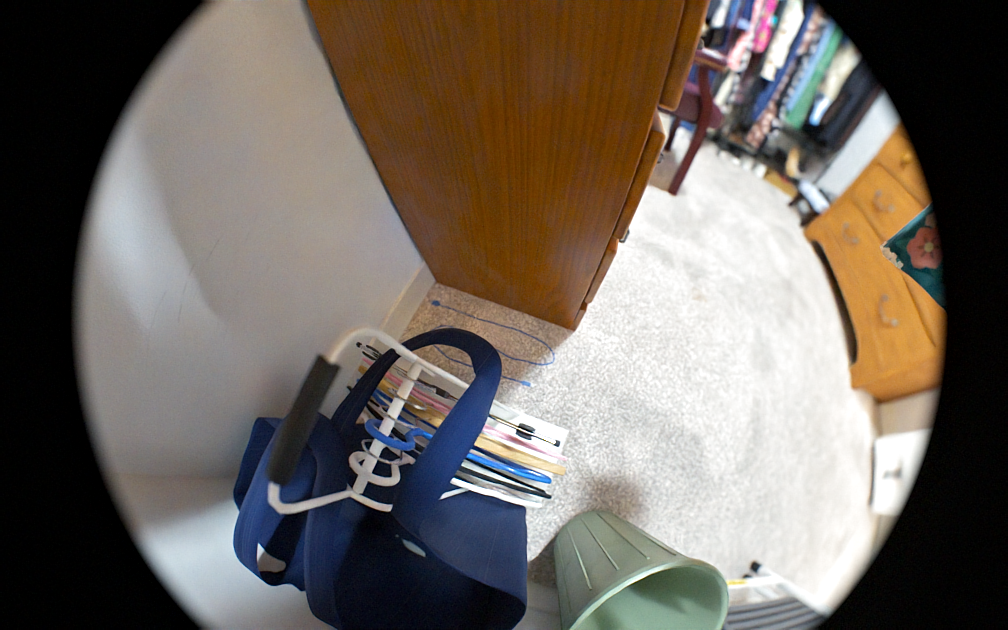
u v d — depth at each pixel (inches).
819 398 14.49
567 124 6.85
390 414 7.75
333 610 2.99
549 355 20.85
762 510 10.99
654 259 25.41
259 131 5.16
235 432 7.39
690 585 5.53
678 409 17.55
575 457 16.71
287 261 9.54
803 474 11.10
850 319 18.33
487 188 11.23
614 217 9.67
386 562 8.28
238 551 2.85
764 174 39.50
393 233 17.23
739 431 15.51
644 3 2.34
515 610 4.81
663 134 5.79
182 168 2.74
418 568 8.98
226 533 3.54
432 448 7.70
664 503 13.88
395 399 8.03
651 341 20.78
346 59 5.63
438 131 8.86
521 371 20.33
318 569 3.79
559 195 9.96
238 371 7.68
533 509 14.95
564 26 3.76
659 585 7.36
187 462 4.05
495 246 15.44
